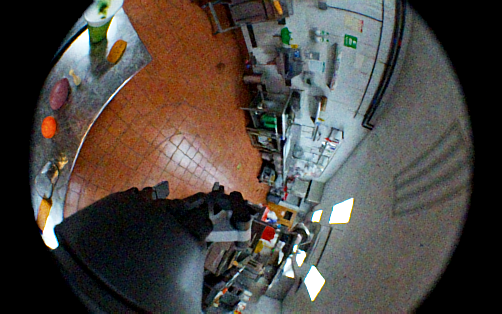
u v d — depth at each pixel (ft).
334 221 8.393
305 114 8.316
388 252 1.772
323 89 5.909
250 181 13.265
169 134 4.001
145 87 2.542
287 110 6.381
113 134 2.085
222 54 4.706
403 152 2.598
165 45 2.354
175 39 2.504
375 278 1.562
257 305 6.754
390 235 2.116
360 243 3.769
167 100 3.452
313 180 17.333
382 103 4.135
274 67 6.090
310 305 3.795
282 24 3.501
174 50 2.737
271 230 6.316
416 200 1.451
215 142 6.614
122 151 2.481
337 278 3.726
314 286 5.227
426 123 1.183
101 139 1.747
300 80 6.155
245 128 9.159
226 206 0.400
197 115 4.952
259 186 17.070
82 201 1.170
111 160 2.164
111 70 0.446
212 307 4.881
